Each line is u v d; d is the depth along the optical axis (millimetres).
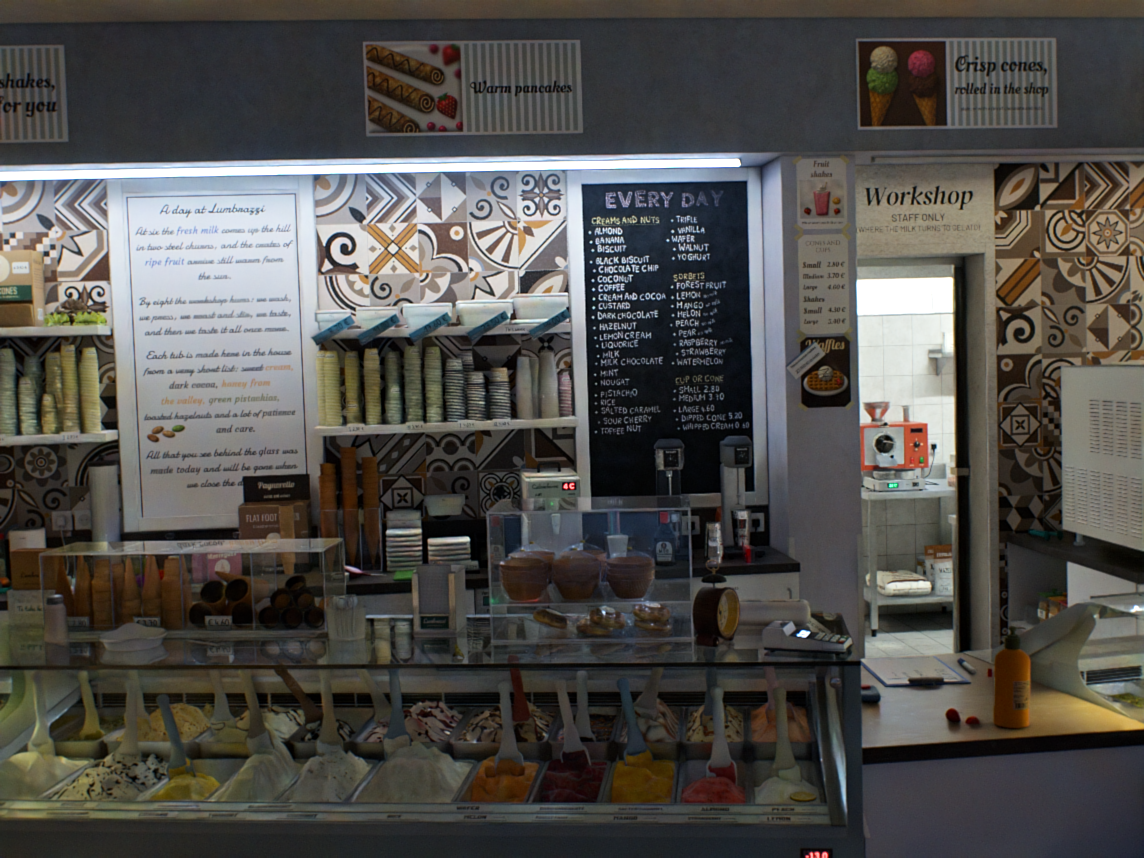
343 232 6149
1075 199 6511
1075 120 6026
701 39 5827
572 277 6245
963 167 6435
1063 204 6506
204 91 5617
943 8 5775
